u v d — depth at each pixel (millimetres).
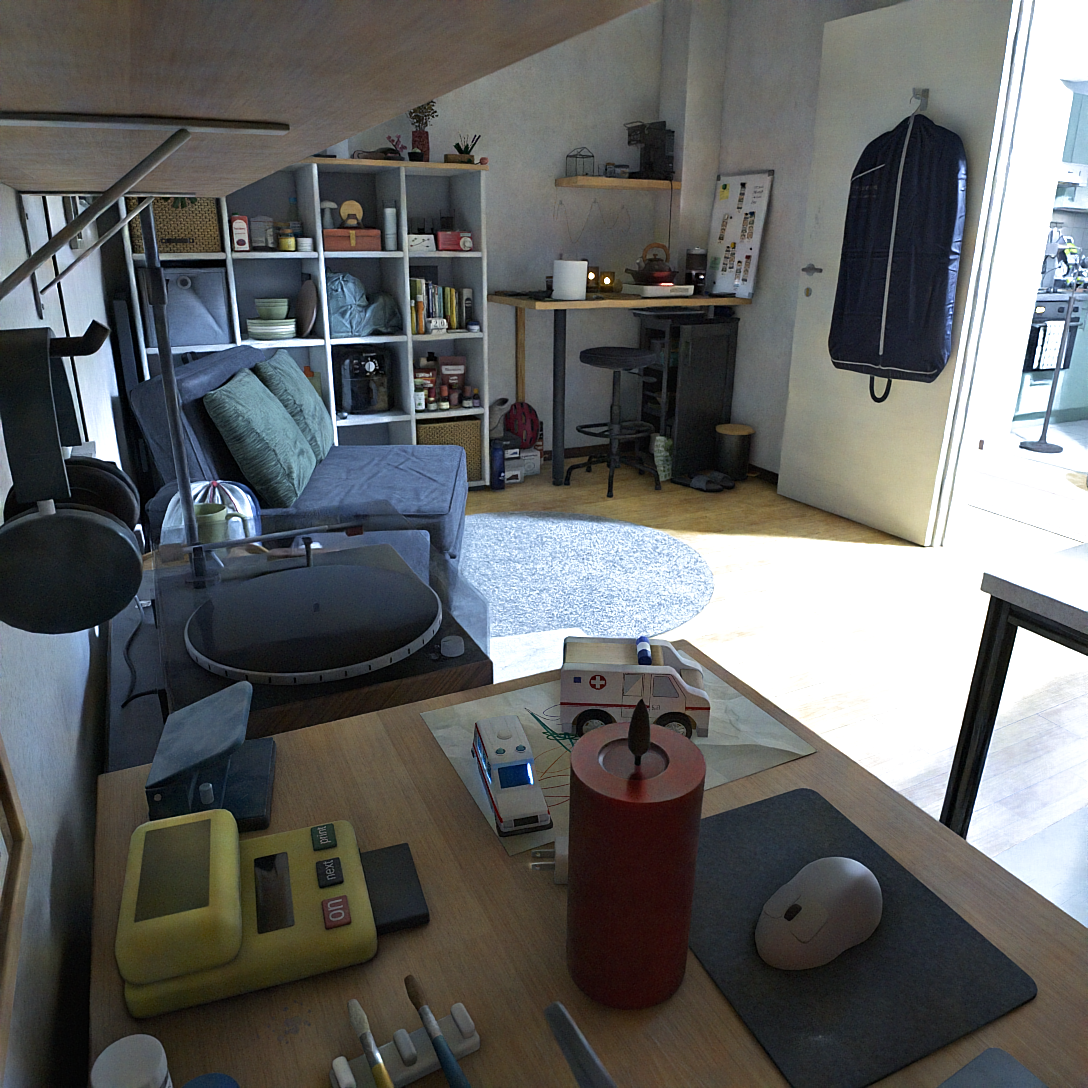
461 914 534
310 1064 431
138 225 2970
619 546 3252
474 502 3804
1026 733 2036
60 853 593
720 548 3268
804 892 507
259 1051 437
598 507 3752
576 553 3178
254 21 219
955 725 2071
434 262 3889
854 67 3175
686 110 3979
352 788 657
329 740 720
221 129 405
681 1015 463
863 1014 460
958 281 2966
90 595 453
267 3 202
